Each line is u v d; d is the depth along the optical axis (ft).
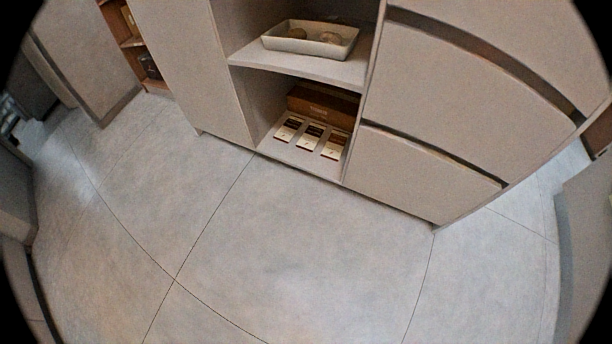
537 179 2.798
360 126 1.566
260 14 1.598
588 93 0.346
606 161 1.097
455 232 2.391
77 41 2.013
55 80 3.208
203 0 1.042
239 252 2.337
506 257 2.099
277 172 2.918
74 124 4.061
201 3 1.069
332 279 2.178
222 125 2.579
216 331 1.815
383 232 2.453
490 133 0.987
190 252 2.305
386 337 1.782
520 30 0.454
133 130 3.539
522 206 2.509
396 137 1.507
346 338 1.811
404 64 0.978
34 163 3.286
